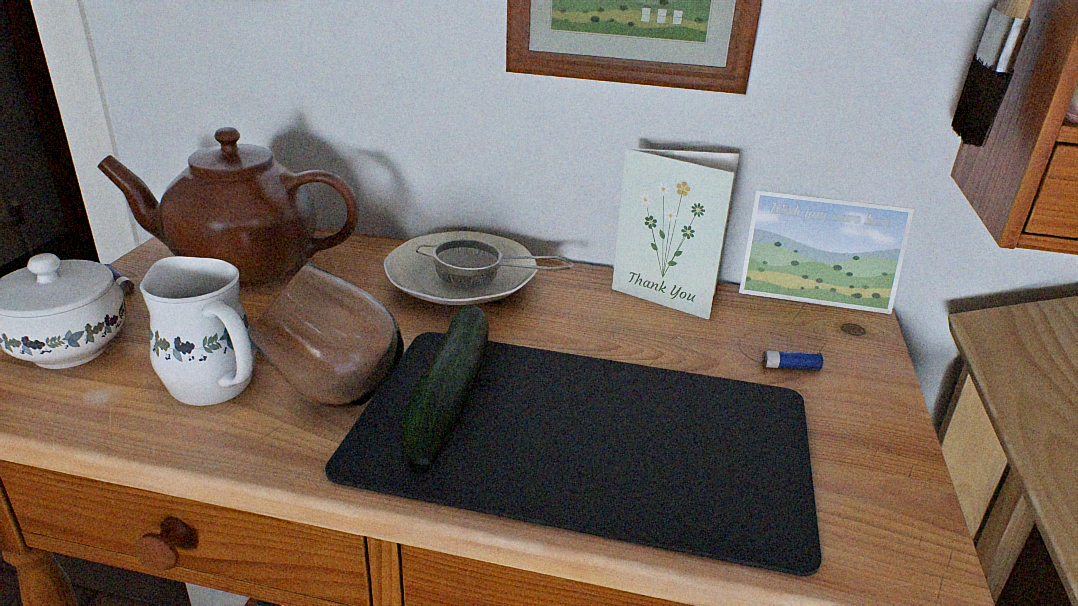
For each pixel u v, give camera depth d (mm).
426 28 773
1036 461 552
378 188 871
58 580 718
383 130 836
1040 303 714
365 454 557
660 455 569
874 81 704
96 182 947
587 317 746
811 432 606
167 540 580
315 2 786
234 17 814
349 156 861
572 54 744
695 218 715
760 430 599
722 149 764
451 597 572
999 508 780
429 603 581
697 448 577
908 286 787
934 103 701
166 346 575
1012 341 678
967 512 810
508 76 777
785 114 735
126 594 1386
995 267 759
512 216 850
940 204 742
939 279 777
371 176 866
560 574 500
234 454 558
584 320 741
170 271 608
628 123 772
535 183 825
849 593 472
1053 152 548
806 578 480
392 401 613
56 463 563
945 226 751
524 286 795
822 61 706
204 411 600
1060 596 796
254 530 587
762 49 712
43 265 615
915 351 819
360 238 879
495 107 795
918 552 502
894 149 728
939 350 812
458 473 544
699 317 754
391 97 816
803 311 772
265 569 606
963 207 739
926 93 699
